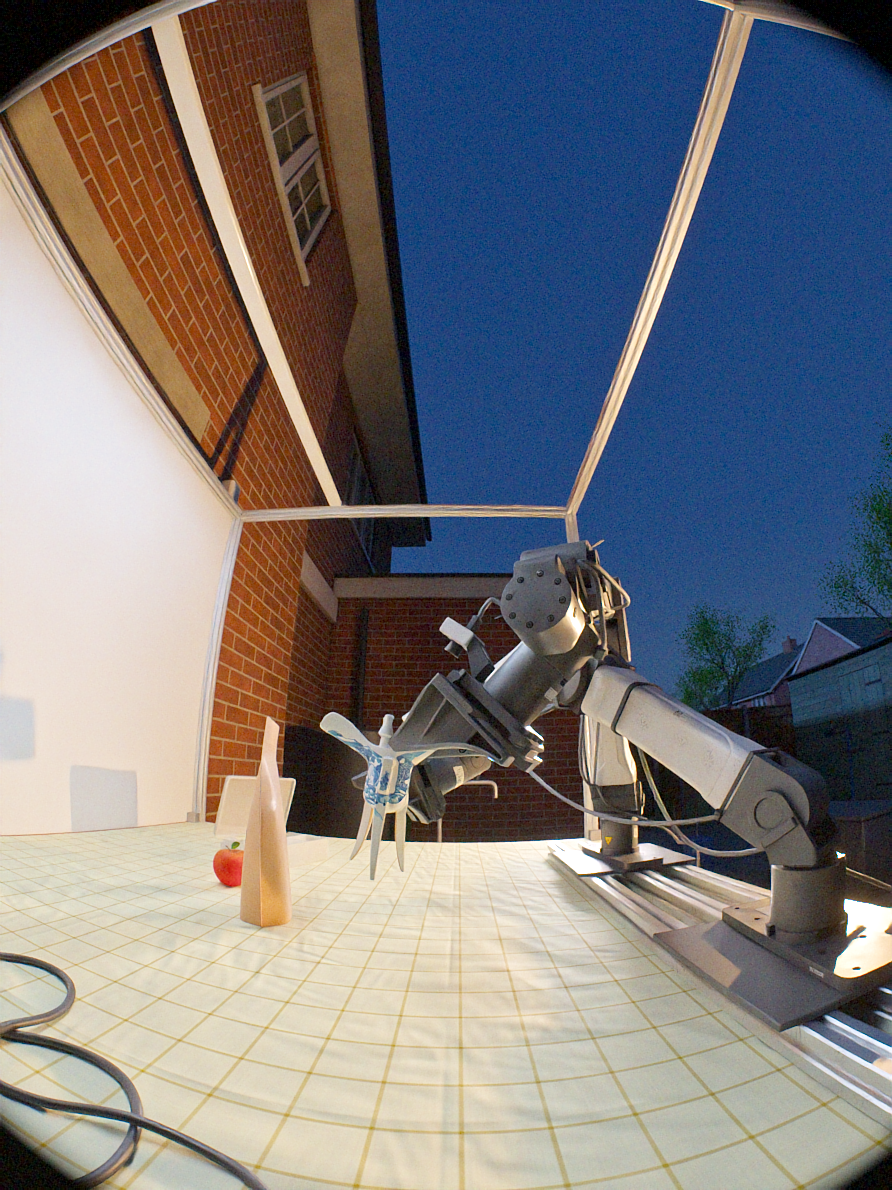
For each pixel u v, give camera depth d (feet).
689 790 19.800
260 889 1.389
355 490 17.879
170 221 3.185
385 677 13.671
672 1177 0.272
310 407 8.714
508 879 2.351
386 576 14.520
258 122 4.042
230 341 5.119
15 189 0.994
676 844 9.852
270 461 6.963
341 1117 0.456
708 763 1.117
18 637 1.823
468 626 1.533
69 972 0.660
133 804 2.768
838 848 6.604
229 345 5.114
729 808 1.008
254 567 6.577
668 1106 0.441
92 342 2.129
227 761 5.525
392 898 1.942
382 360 14.092
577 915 1.639
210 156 1.345
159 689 3.288
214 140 3.299
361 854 3.008
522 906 1.822
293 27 3.538
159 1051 0.512
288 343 7.140
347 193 8.355
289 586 8.090
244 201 4.505
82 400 2.174
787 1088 0.383
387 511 4.632
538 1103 0.512
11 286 1.314
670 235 1.792
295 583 8.404
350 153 7.291
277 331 6.589
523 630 1.120
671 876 1.948
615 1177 0.300
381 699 13.447
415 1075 0.608
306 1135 0.394
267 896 1.418
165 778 3.249
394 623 14.240
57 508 2.105
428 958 1.240
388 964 1.175
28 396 1.702
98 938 0.907
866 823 6.077
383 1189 0.297
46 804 1.894
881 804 6.572
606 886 1.741
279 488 7.433
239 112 3.497
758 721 23.150
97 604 2.547
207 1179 0.239
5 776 1.614
